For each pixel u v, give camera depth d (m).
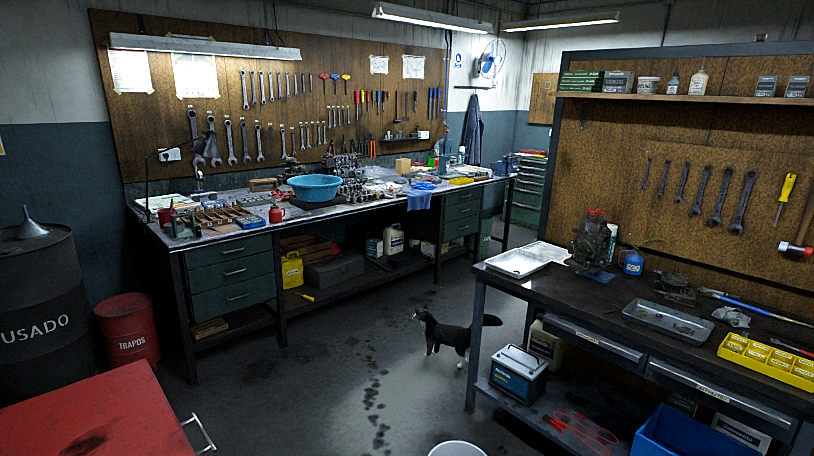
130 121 2.718
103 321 2.341
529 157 5.161
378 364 2.691
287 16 3.264
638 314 1.631
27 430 1.016
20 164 2.439
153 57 2.714
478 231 4.036
